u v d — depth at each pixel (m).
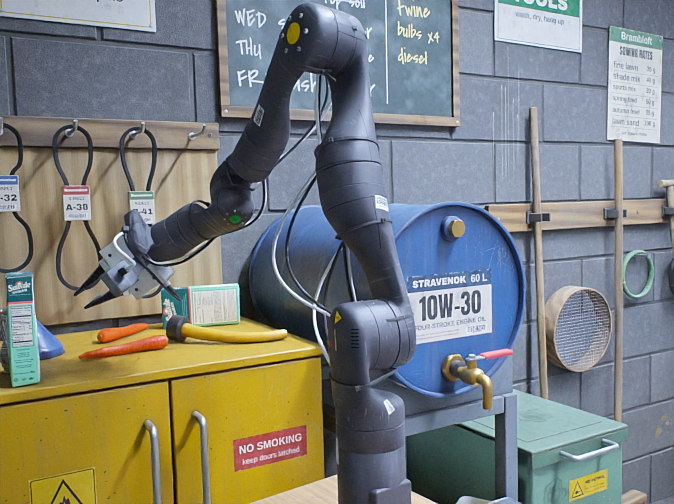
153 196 1.535
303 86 1.778
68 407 1.073
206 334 1.337
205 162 1.655
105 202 1.542
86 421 1.089
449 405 1.381
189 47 1.630
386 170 1.935
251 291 1.702
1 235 1.439
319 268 1.402
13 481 1.039
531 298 2.258
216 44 1.657
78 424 1.083
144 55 1.576
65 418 1.072
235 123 1.698
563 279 2.330
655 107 2.518
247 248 1.735
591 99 2.349
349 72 0.950
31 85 1.460
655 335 2.607
